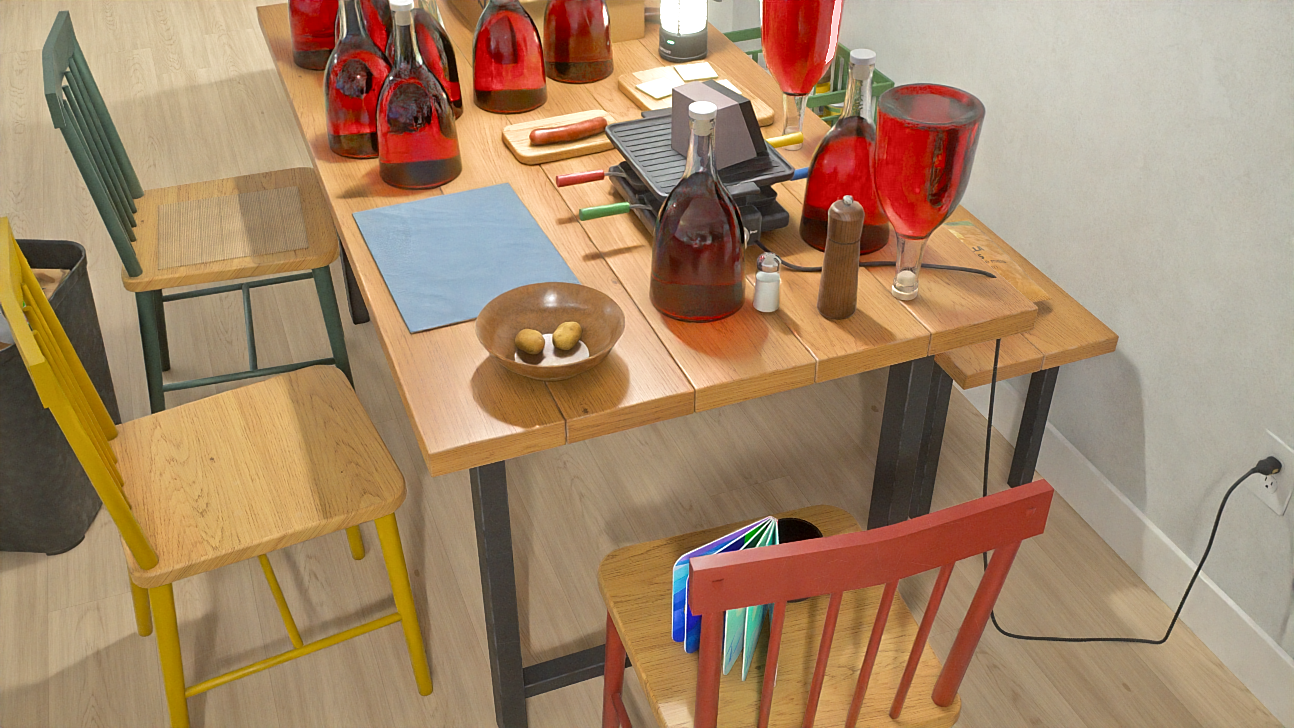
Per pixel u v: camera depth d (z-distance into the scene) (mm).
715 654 1342
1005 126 2509
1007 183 2544
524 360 1674
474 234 1946
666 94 2312
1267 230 1940
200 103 4104
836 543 1269
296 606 2339
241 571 2411
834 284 1734
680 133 1932
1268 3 1847
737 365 1678
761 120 2248
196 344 3014
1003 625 2300
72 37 2449
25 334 1565
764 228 1935
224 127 3961
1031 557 2439
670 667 1641
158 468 1958
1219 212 2025
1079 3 2229
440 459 1545
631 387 1640
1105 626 2298
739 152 1917
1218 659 2236
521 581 2389
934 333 1741
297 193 2663
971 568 2416
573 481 2618
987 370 2177
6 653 2249
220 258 2453
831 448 2702
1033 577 2397
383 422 2775
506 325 1704
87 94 2450
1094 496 2473
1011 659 2236
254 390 2119
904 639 1679
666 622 1703
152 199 2649
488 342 1652
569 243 1933
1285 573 2059
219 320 3096
